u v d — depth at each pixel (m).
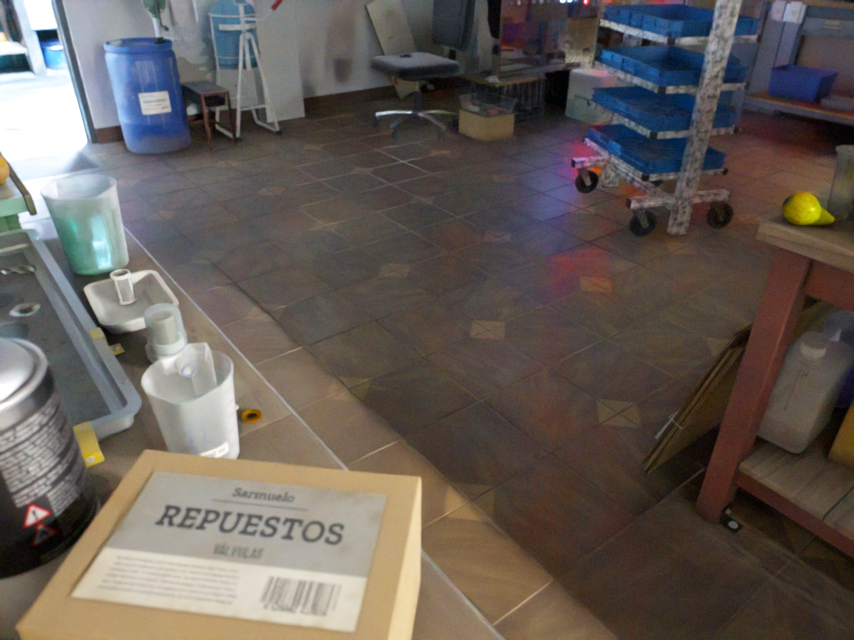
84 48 3.914
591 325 2.359
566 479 1.705
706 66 2.630
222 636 0.345
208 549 0.391
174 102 3.950
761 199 3.460
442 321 2.373
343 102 5.116
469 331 2.316
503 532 1.557
